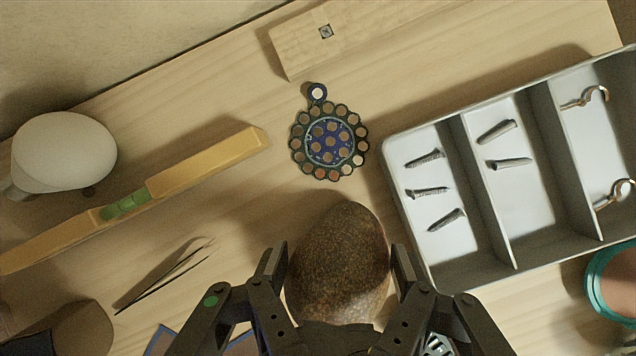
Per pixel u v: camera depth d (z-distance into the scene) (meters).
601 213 0.216
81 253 0.246
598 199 0.215
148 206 0.221
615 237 0.195
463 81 0.218
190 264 0.241
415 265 0.159
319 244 0.174
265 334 0.107
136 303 0.247
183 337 0.112
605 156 0.213
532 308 0.228
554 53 0.213
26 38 0.162
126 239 0.243
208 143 0.232
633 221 0.204
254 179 0.233
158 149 0.235
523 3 0.211
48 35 0.167
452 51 0.216
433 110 0.221
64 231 0.202
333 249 0.169
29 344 0.202
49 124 0.184
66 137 0.185
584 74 0.209
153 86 0.231
